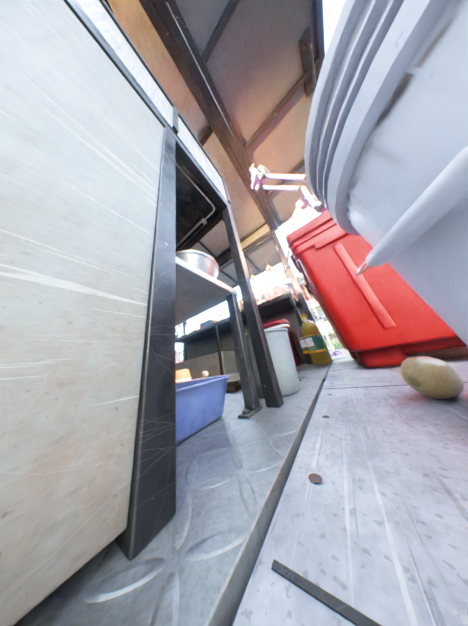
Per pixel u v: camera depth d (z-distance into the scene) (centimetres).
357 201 15.7
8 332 6.2
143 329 10.8
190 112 102.4
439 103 8.6
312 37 67.5
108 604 5.2
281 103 81.3
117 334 9.4
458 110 8.0
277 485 9.3
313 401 23.5
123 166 15.7
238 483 9.5
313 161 19.7
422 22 8.3
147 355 10.0
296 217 91.7
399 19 8.9
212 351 175.5
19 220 7.8
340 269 46.0
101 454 7.0
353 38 11.9
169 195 20.2
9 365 6.0
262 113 84.5
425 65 8.8
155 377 9.9
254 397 23.2
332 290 46.2
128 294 10.9
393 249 11.3
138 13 69.0
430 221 8.9
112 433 7.5
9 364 6.0
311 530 6.3
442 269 10.6
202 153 45.1
